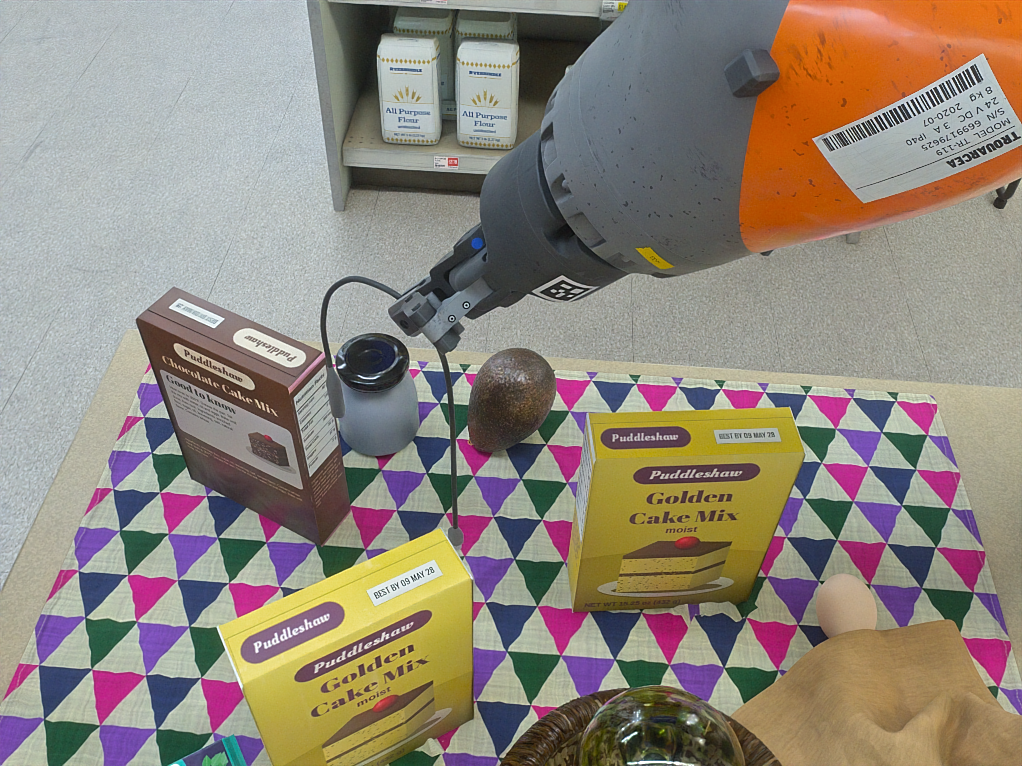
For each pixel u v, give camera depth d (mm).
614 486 630
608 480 625
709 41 288
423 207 2331
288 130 2542
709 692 706
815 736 641
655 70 314
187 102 2623
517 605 751
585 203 367
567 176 369
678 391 908
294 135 2527
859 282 2184
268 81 2706
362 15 2374
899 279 2195
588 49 368
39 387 1909
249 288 2120
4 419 1851
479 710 692
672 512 654
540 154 403
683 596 738
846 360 2015
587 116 352
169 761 662
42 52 2789
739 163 308
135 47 2819
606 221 365
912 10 254
